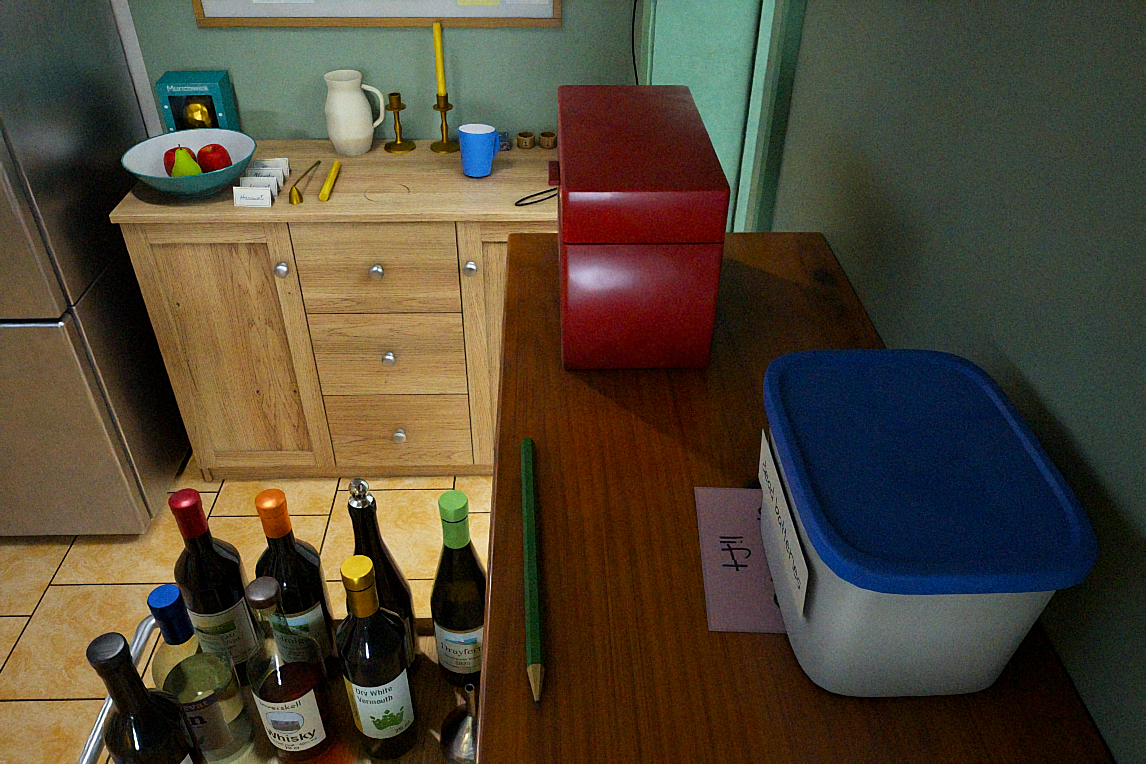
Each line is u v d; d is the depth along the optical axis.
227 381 2.285
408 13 2.171
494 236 2.057
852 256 0.622
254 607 0.900
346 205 2.029
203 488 2.488
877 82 0.571
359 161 2.234
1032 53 0.389
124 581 2.215
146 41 2.194
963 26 0.453
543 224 2.043
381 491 2.490
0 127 1.702
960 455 0.348
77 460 2.127
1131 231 0.324
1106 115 0.338
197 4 2.134
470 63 2.257
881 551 0.306
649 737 0.340
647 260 0.490
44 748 1.849
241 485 2.501
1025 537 0.312
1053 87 0.373
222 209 2.005
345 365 2.259
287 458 2.438
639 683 0.359
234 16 2.160
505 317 0.581
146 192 2.073
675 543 0.422
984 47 0.431
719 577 0.404
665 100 0.576
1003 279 0.417
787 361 0.395
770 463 0.385
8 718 1.903
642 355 0.529
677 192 0.467
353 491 0.959
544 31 2.217
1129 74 0.324
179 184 1.960
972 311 0.447
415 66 2.256
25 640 2.067
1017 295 0.404
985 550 0.307
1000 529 0.315
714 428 0.491
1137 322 0.322
